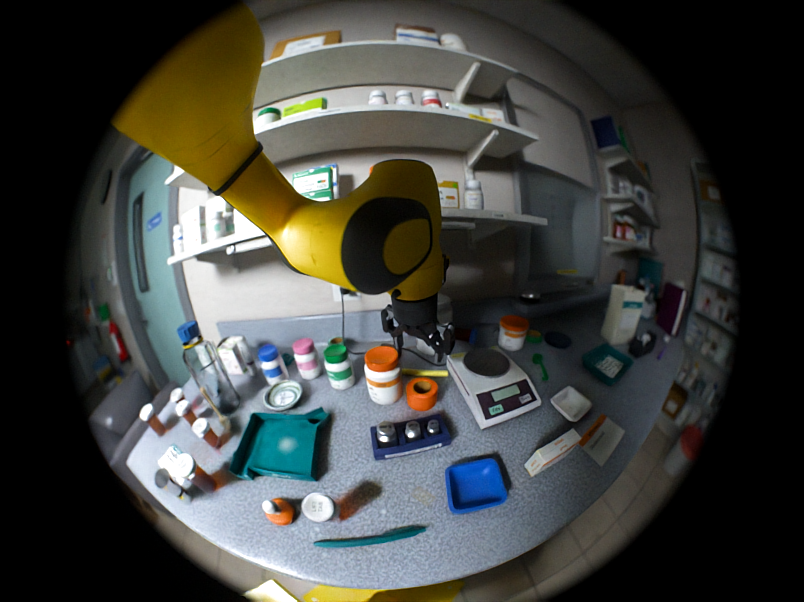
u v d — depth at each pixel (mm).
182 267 436
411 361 491
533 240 1982
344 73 290
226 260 432
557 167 519
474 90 372
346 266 140
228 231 355
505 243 590
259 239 325
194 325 232
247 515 85
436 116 292
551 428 226
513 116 415
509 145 382
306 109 258
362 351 547
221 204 369
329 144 386
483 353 409
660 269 514
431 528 117
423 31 179
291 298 552
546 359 417
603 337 434
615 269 736
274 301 546
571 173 530
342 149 441
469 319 631
